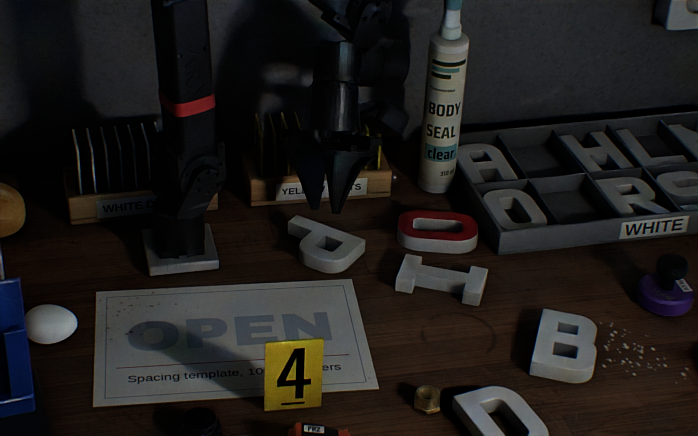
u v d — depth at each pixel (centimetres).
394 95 181.5
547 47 182.7
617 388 141.1
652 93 190.9
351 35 153.0
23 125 171.7
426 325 149.1
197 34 142.1
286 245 161.6
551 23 180.7
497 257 161.0
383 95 181.1
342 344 145.6
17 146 173.2
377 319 149.7
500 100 185.8
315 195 160.2
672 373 143.6
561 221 167.6
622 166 176.0
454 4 159.8
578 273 158.8
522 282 156.8
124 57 169.5
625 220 163.1
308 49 174.7
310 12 171.8
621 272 159.3
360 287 154.8
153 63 170.9
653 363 144.9
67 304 150.1
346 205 169.8
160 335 145.9
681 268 150.1
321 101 155.2
